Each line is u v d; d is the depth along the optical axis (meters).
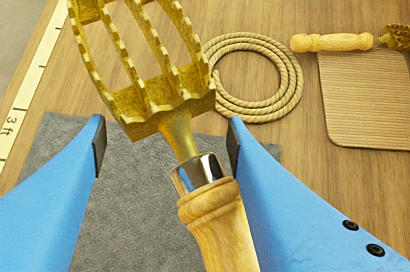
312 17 0.607
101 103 0.509
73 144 0.120
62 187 0.100
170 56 0.554
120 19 0.584
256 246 0.103
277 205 0.098
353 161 0.486
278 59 0.548
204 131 0.496
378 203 0.460
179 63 0.548
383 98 0.531
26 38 1.583
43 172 0.105
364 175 0.477
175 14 0.157
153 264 0.409
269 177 0.109
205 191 0.132
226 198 0.131
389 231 0.444
